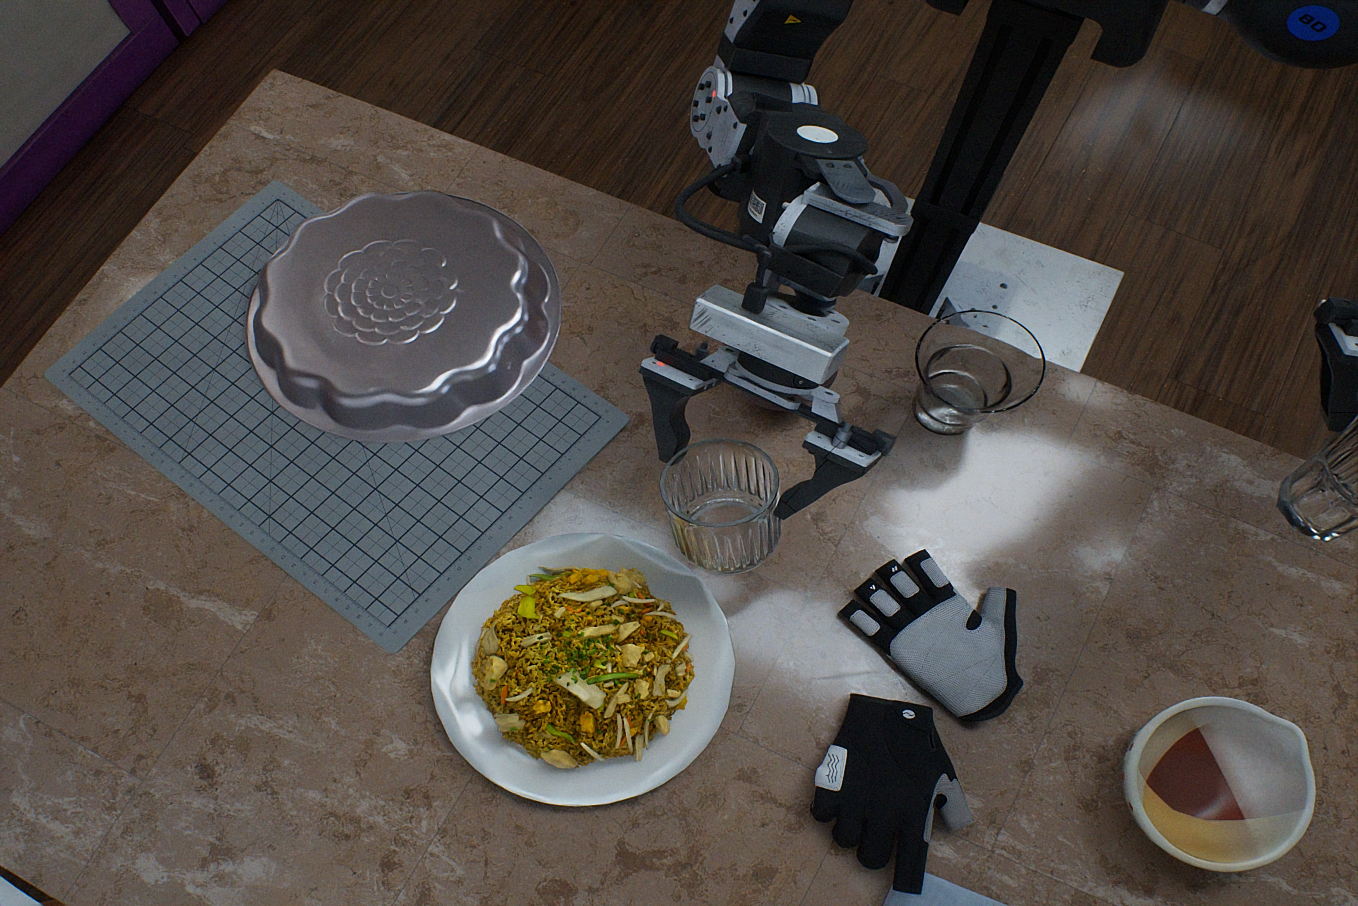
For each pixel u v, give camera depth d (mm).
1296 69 1997
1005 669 813
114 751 836
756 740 827
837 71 2018
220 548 897
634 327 963
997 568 872
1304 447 1714
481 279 931
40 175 1950
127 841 810
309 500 908
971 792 808
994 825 799
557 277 979
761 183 682
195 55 2079
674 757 812
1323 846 783
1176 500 889
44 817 818
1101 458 905
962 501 894
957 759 818
